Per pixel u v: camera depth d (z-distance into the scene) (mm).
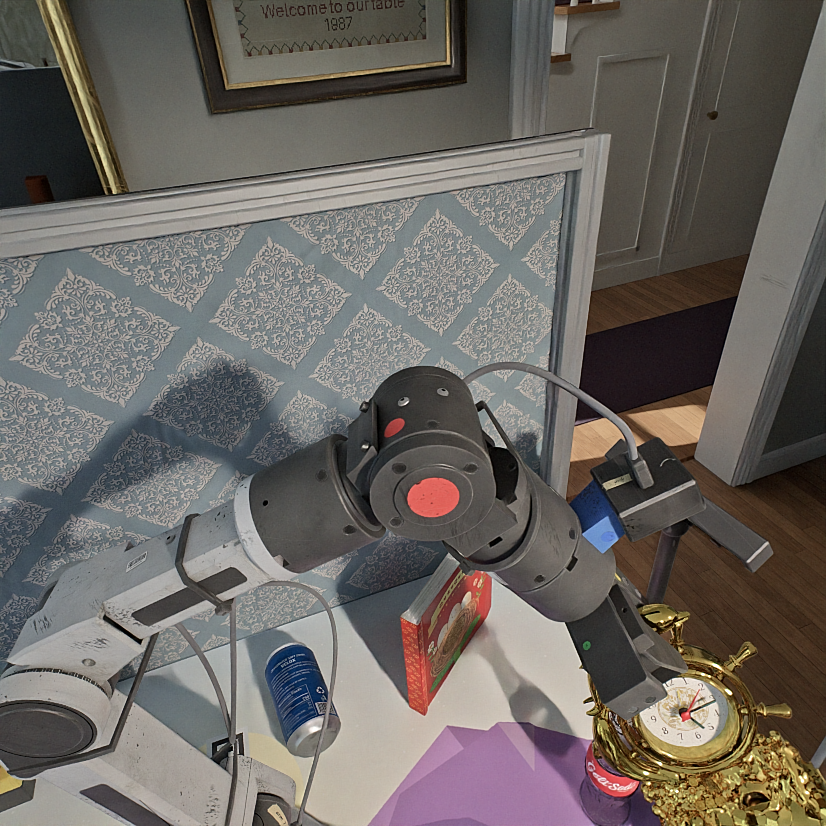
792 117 1776
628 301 3708
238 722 759
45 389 581
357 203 562
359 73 1104
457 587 733
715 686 384
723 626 1864
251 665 821
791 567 2032
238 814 497
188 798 454
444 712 755
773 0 3293
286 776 558
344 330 658
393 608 882
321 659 822
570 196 658
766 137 3743
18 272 522
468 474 270
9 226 478
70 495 647
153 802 428
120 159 1055
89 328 566
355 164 569
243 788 514
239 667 820
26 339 552
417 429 269
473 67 1196
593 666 314
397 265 640
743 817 391
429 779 694
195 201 513
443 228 637
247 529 294
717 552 2096
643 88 3280
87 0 938
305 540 290
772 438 2297
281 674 740
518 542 301
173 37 998
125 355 590
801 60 3560
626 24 3067
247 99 1055
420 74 1141
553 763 702
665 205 3737
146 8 967
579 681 779
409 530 286
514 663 803
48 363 569
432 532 288
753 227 4099
